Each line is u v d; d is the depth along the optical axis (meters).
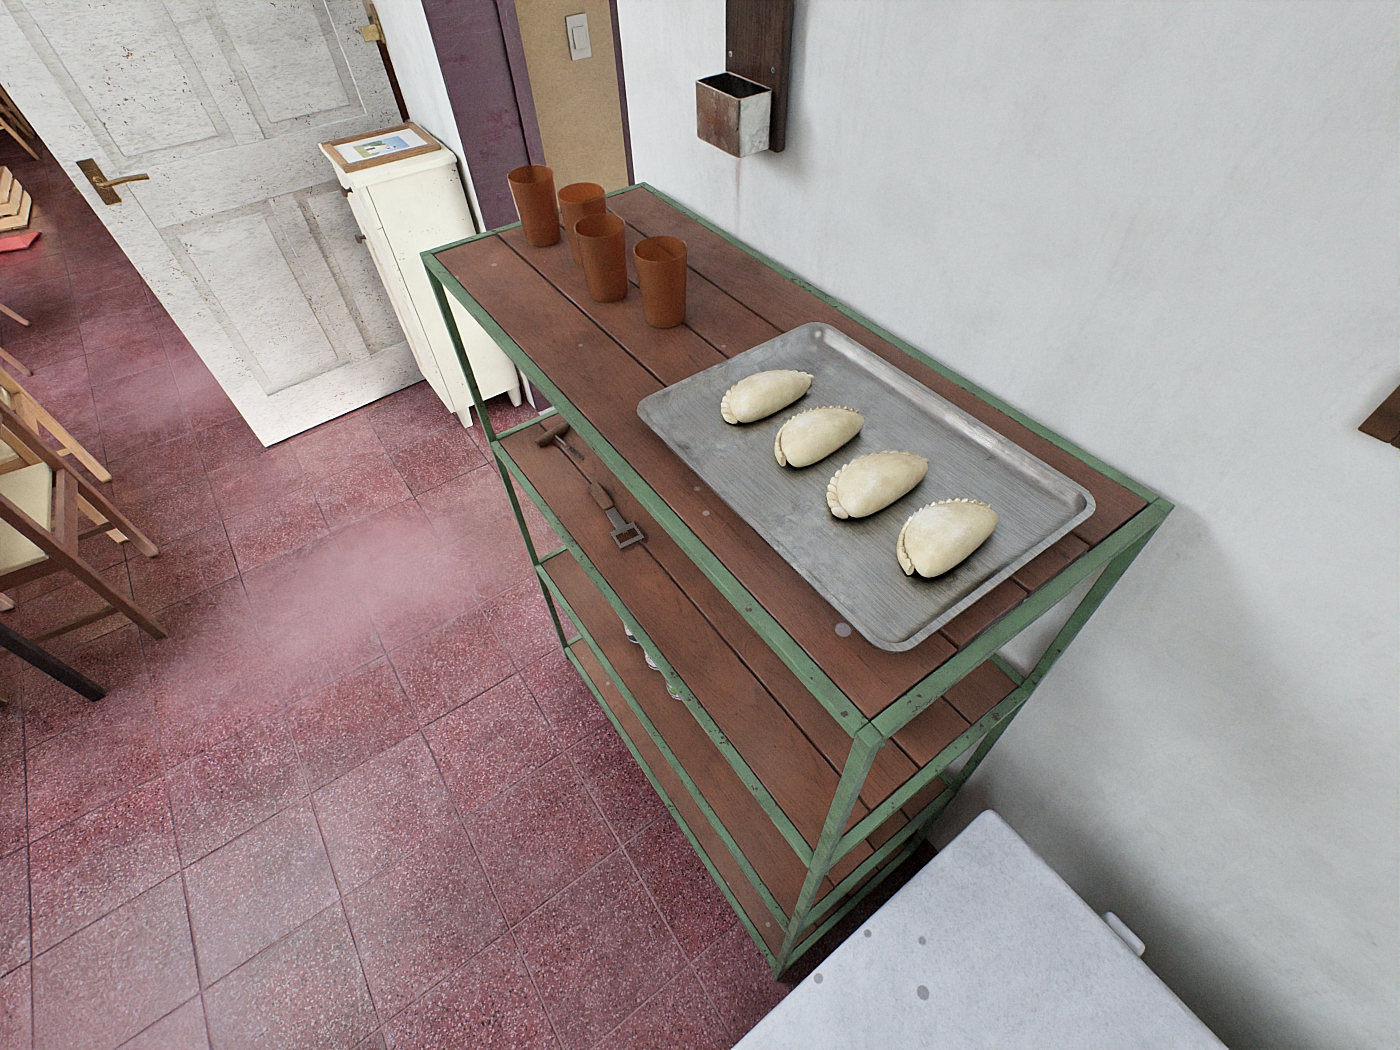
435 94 2.049
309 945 1.582
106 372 3.090
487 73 1.967
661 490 0.719
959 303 0.822
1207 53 0.531
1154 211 0.607
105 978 1.556
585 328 0.927
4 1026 1.508
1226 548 0.693
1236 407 0.626
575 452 1.333
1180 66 0.548
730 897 1.556
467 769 1.839
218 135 2.092
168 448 2.739
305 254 2.414
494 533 2.395
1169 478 0.708
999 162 0.702
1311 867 0.788
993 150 0.702
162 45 1.910
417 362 2.817
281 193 2.267
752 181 1.033
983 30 0.657
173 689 2.027
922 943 0.817
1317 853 0.773
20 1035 1.496
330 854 1.710
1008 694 0.986
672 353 0.883
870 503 0.666
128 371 3.092
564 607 1.604
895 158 0.803
